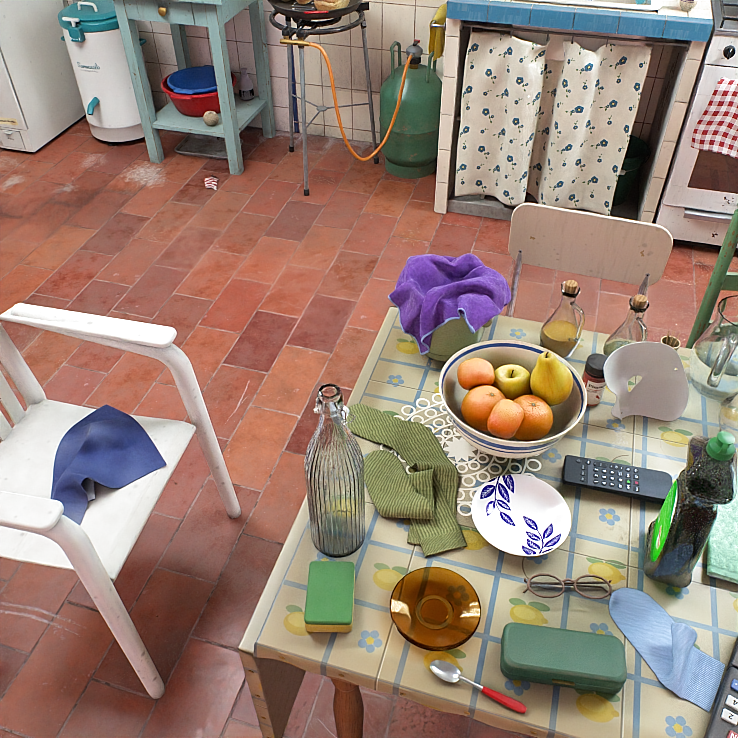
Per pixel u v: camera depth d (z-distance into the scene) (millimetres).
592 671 910
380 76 3455
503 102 2823
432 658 965
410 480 1156
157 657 1738
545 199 2997
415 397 1320
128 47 3174
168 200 3295
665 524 992
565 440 1243
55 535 1263
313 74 3546
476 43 2705
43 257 2969
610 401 1310
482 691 926
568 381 1166
